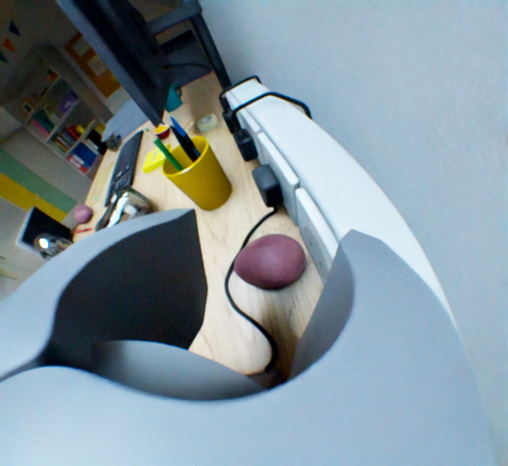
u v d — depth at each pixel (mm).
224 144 351
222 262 234
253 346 176
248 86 234
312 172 123
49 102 850
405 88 62
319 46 105
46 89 720
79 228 452
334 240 104
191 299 79
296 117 159
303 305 181
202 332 200
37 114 818
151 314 53
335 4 56
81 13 58
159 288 58
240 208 264
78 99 967
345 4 51
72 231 2069
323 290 55
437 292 62
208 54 305
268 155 168
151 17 792
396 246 83
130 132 658
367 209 98
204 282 103
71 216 1797
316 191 116
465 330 60
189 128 440
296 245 165
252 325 187
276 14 113
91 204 480
